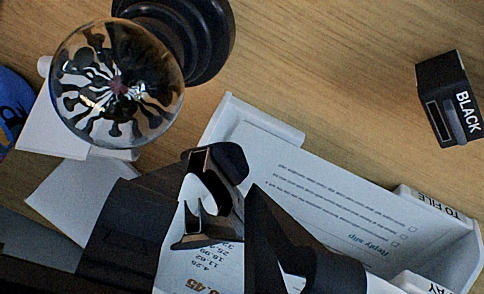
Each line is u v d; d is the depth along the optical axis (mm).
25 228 576
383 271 420
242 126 351
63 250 577
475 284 421
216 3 288
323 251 134
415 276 292
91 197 413
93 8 336
